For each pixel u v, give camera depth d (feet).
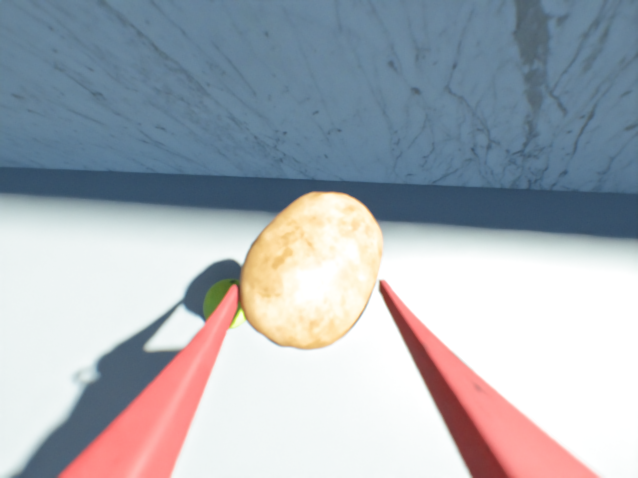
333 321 0.330
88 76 0.782
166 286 1.187
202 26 0.618
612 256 1.220
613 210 1.301
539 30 0.585
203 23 0.611
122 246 1.255
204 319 1.136
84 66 0.747
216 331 0.292
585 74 0.686
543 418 1.001
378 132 0.967
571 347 1.086
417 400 1.025
